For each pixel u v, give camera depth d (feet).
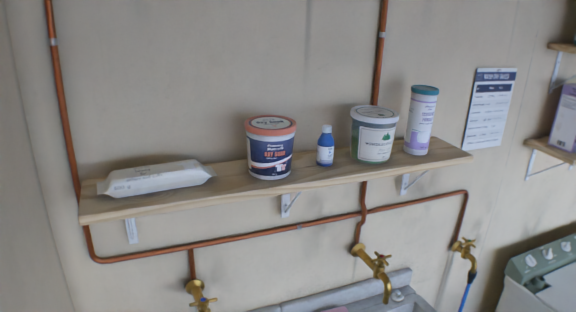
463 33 3.715
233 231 3.563
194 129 3.054
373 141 3.110
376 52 3.418
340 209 3.959
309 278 4.174
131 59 2.670
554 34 4.257
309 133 3.474
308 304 4.189
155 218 3.213
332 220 3.890
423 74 3.714
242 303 3.948
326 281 4.296
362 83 3.486
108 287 3.283
